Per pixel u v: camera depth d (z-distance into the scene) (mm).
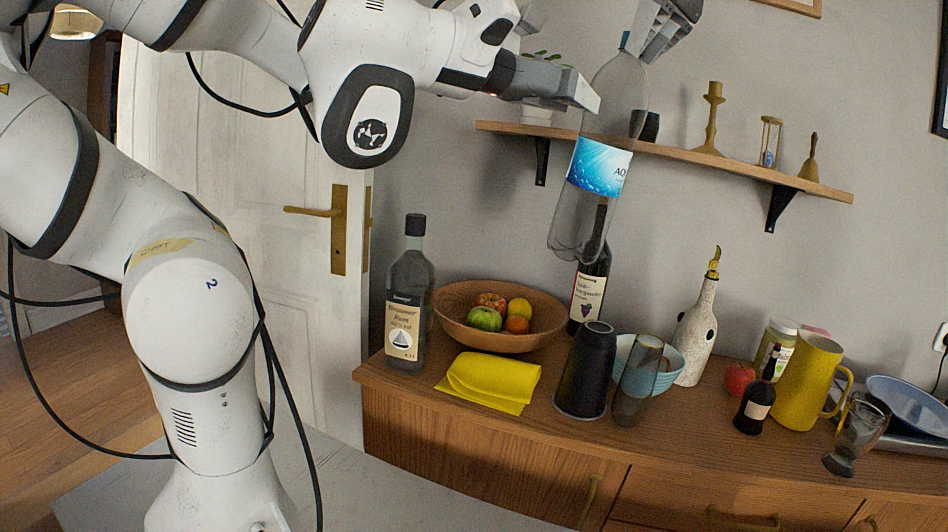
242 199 980
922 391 541
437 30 333
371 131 356
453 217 1050
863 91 582
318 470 532
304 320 1016
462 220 1044
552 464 600
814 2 561
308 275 961
